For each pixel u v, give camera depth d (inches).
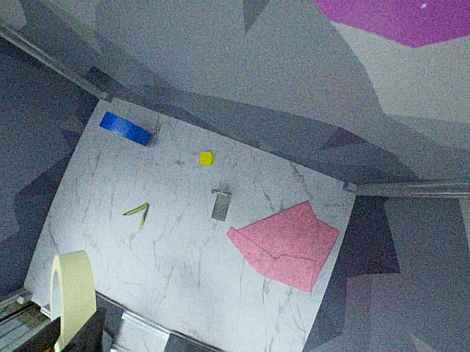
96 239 17.28
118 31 7.08
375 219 13.94
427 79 4.15
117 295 16.58
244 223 17.48
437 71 3.82
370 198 15.48
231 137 18.00
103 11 6.04
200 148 18.45
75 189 17.95
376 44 3.95
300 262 16.79
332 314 14.28
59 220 17.52
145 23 6.13
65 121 16.35
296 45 4.97
